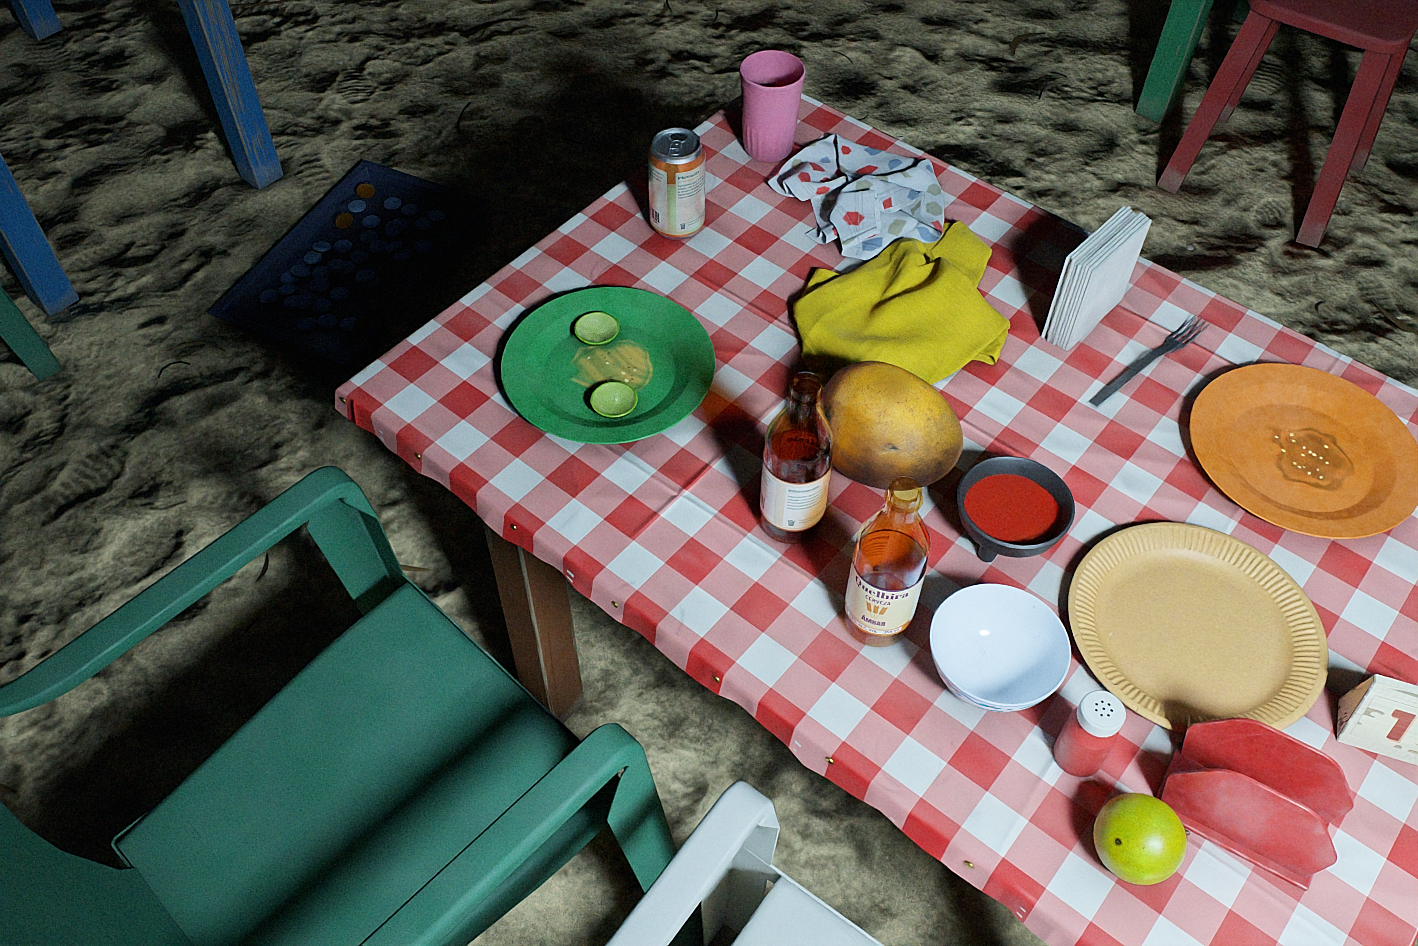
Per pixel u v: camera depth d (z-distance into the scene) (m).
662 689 1.935
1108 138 2.809
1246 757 1.006
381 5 3.132
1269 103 2.892
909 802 1.031
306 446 2.243
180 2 2.364
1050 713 1.081
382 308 2.439
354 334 2.408
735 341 1.361
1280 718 1.061
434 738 1.424
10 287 2.491
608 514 1.214
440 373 1.330
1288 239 2.593
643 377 1.323
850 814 1.811
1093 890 0.986
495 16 3.112
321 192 2.676
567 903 1.730
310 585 2.055
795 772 1.854
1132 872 0.952
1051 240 1.466
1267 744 0.980
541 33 3.062
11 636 1.989
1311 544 1.195
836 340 1.331
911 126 2.833
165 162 2.744
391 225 2.579
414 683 1.465
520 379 1.304
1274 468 1.249
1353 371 1.336
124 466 2.212
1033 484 1.191
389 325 2.427
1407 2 2.334
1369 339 2.420
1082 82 2.942
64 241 2.578
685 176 1.382
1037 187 2.697
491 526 1.242
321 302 2.448
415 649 1.490
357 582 1.594
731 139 1.583
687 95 2.905
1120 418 1.293
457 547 2.103
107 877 1.274
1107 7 3.138
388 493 2.178
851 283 1.389
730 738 1.888
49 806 1.815
